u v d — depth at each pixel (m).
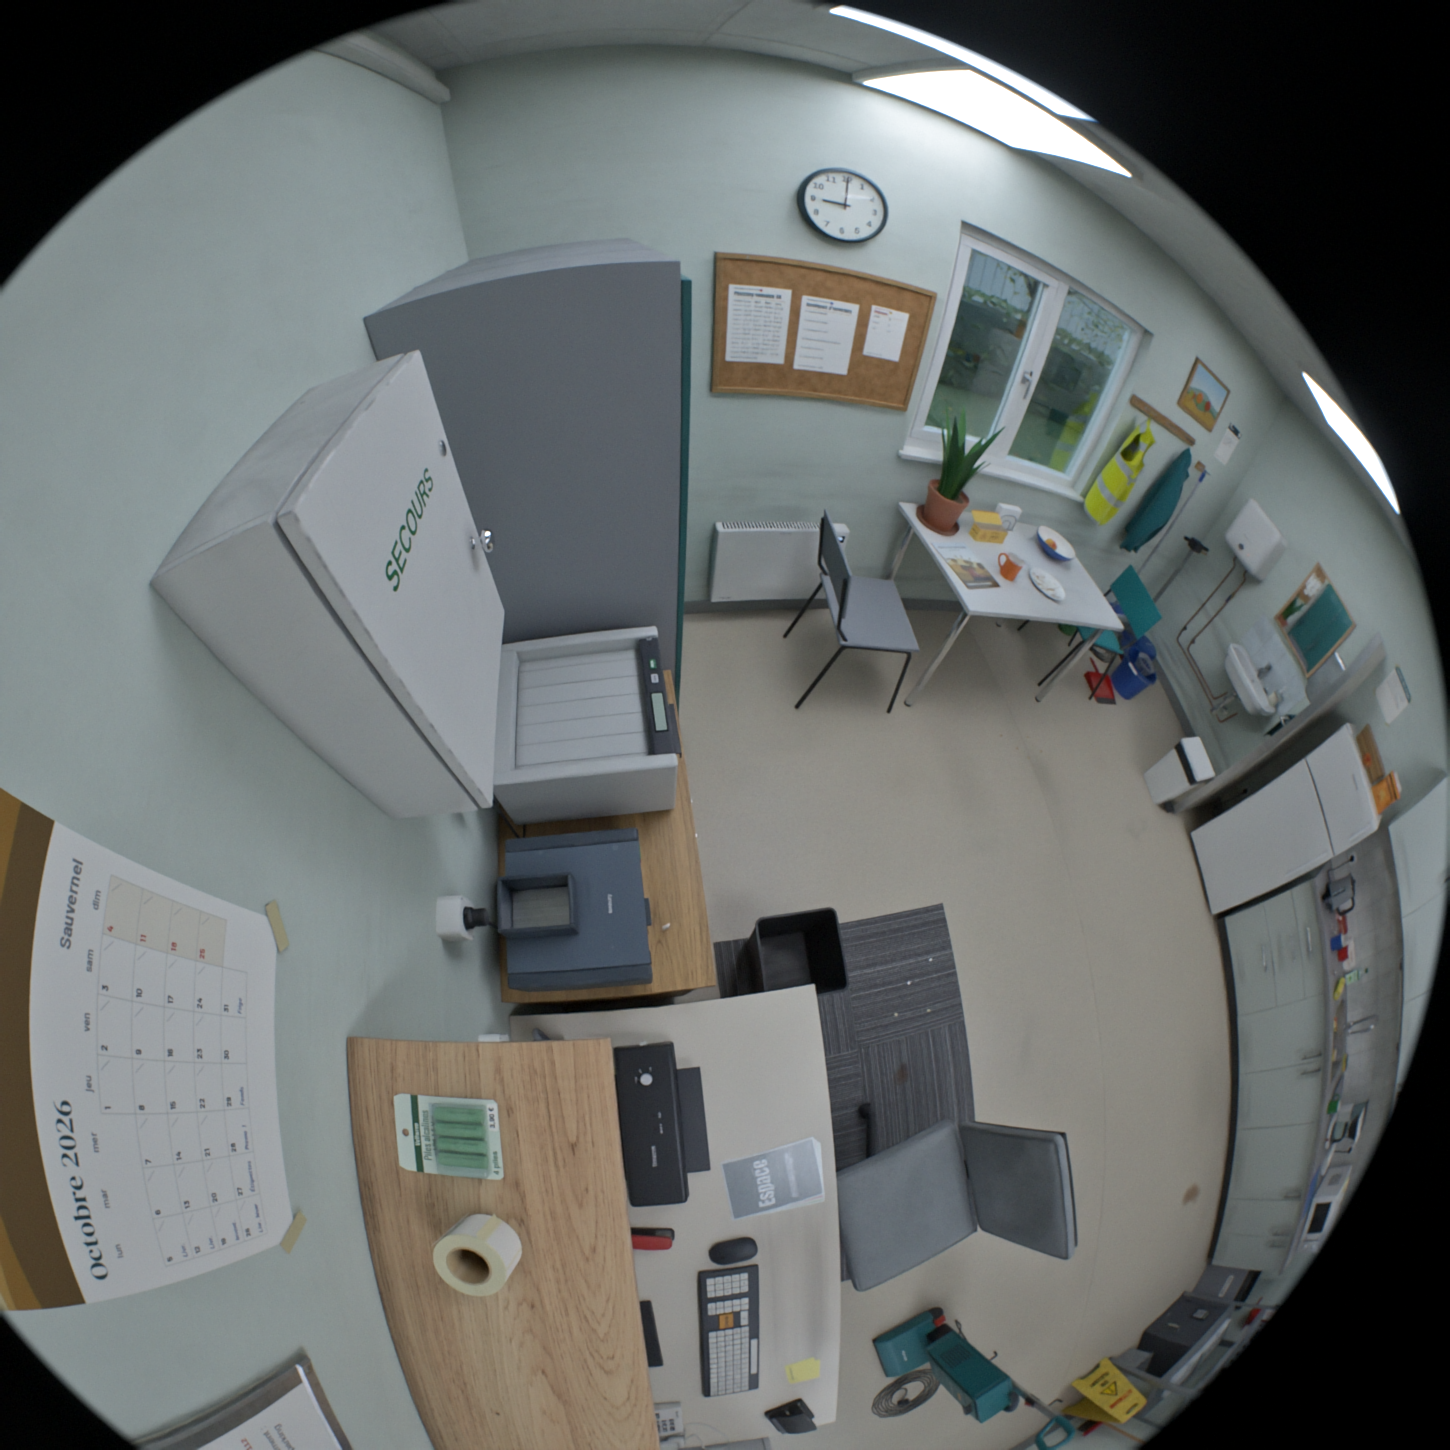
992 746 2.094
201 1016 0.251
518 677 1.107
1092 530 1.734
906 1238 0.935
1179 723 2.122
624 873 0.957
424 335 0.491
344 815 0.517
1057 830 1.895
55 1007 0.125
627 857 0.970
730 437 1.559
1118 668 2.174
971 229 0.592
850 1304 1.146
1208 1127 1.040
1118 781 1.977
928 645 2.357
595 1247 0.350
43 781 0.141
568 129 0.429
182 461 0.221
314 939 0.426
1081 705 2.186
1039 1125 1.360
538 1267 0.340
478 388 0.602
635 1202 0.802
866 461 1.627
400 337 0.482
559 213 0.722
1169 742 2.064
